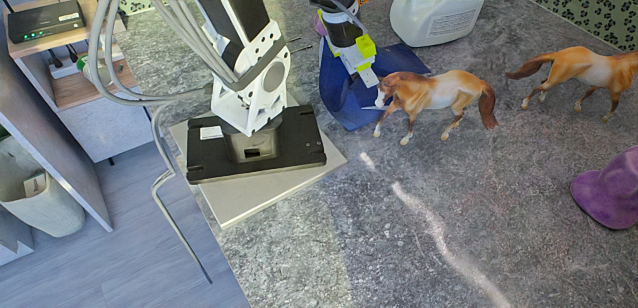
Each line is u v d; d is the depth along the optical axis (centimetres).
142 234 132.5
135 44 72.9
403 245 48.5
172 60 70.2
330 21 53.2
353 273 45.8
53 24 100.8
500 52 77.0
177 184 146.6
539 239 49.9
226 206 49.3
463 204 52.9
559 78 58.8
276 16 81.4
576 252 48.9
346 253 47.5
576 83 71.7
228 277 124.4
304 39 76.4
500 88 69.6
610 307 44.5
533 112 65.8
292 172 53.3
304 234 48.9
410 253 47.8
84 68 118.1
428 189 54.3
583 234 50.7
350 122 60.5
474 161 58.0
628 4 74.7
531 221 51.6
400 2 74.2
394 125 62.1
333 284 44.9
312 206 51.6
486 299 44.5
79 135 126.7
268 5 84.2
